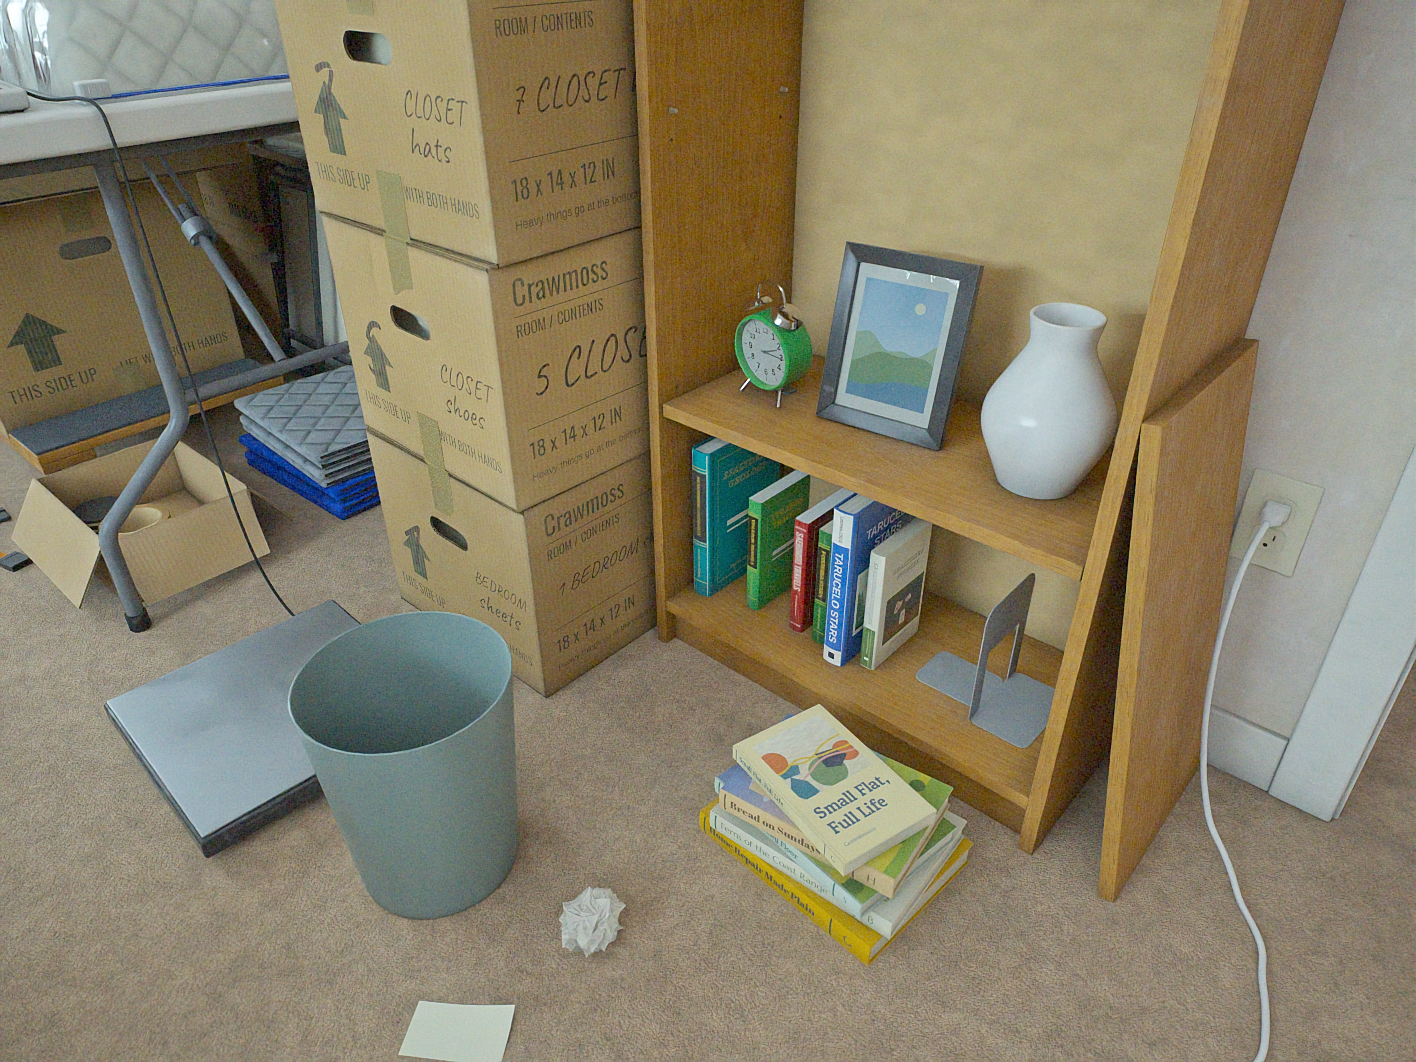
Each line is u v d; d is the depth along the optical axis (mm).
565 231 1077
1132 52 972
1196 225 754
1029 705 1221
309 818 1180
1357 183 907
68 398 1833
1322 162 919
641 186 1119
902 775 1087
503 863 1083
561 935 1042
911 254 1096
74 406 1845
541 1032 951
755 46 1155
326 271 2179
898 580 1242
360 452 1740
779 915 1061
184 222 1532
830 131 1238
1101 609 960
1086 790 1208
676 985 992
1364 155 895
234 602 1555
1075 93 1023
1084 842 1141
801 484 1361
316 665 1024
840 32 1175
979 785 1163
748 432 1181
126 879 1107
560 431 1192
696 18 1071
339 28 1038
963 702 1226
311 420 1797
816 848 1016
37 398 1793
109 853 1138
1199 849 1131
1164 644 980
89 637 1481
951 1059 926
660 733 1298
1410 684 1369
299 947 1032
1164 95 968
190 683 1324
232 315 2013
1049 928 1044
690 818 1175
